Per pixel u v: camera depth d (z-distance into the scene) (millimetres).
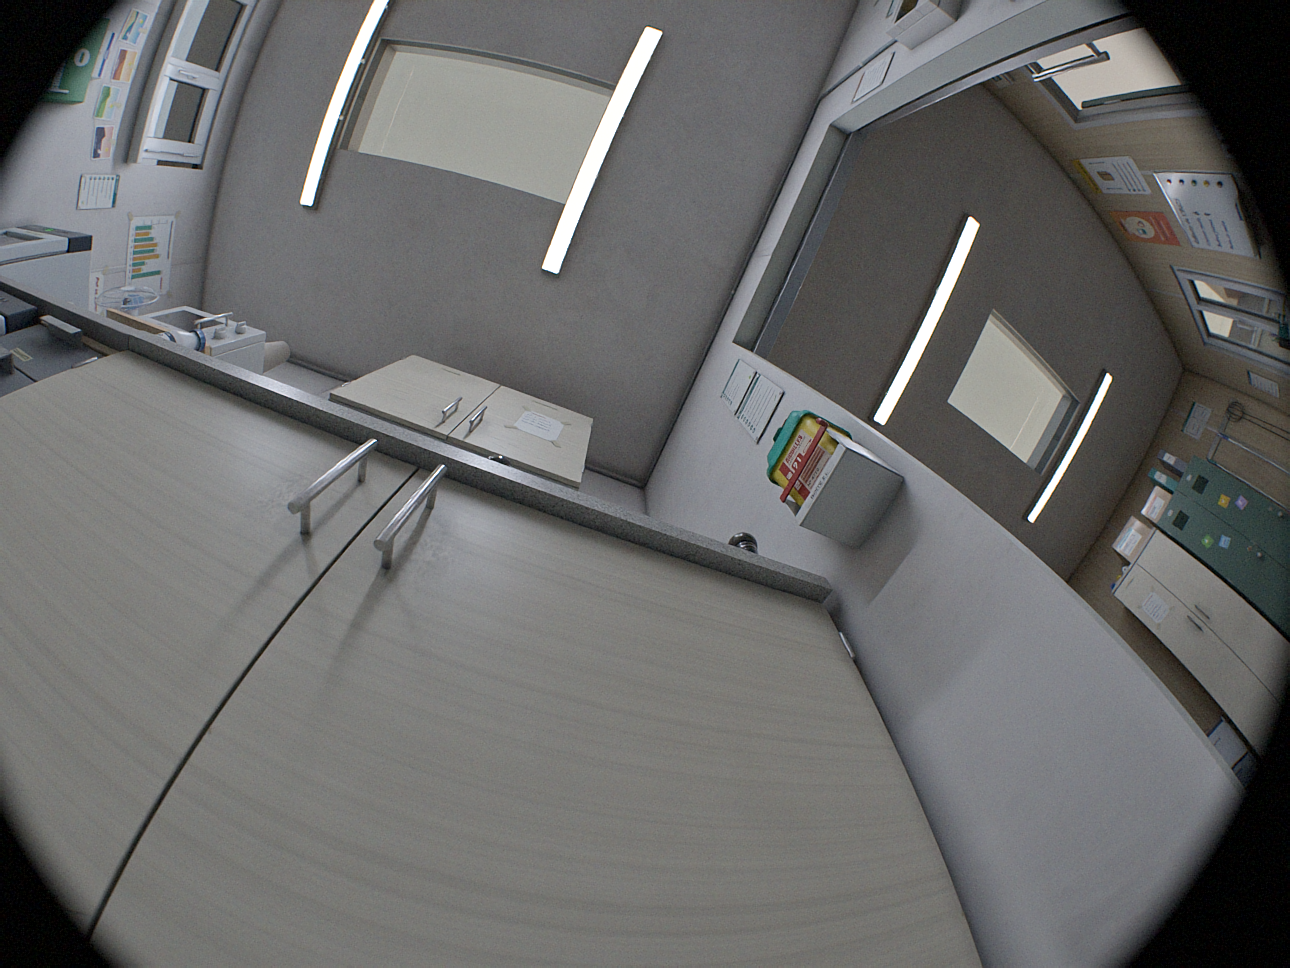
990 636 339
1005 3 327
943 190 1499
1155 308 1546
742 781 296
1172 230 921
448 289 1791
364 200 1577
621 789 261
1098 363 1797
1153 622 1510
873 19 925
